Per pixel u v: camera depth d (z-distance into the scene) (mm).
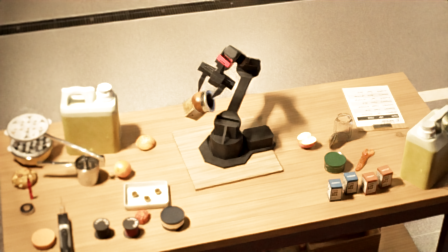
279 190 3050
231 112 3149
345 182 3032
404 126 3406
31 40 5283
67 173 3045
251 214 2938
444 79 5227
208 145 3201
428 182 3080
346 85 3624
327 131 3352
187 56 5248
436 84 5175
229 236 2844
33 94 4819
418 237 4080
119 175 3014
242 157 3157
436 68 5323
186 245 2795
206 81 5040
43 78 4955
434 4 6007
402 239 3758
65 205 2908
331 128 3370
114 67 5097
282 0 5928
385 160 3228
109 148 3134
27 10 5580
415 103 3548
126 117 3340
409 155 3067
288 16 5730
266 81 5081
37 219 2842
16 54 5143
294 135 3318
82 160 3017
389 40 5562
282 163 3174
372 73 5228
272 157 3182
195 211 2931
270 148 3212
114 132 3096
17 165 3060
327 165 3135
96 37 5360
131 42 5338
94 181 2994
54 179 3013
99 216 2877
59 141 2905
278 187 3063
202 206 2954
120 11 5645
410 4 5983
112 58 5176
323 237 3097
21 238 2764
